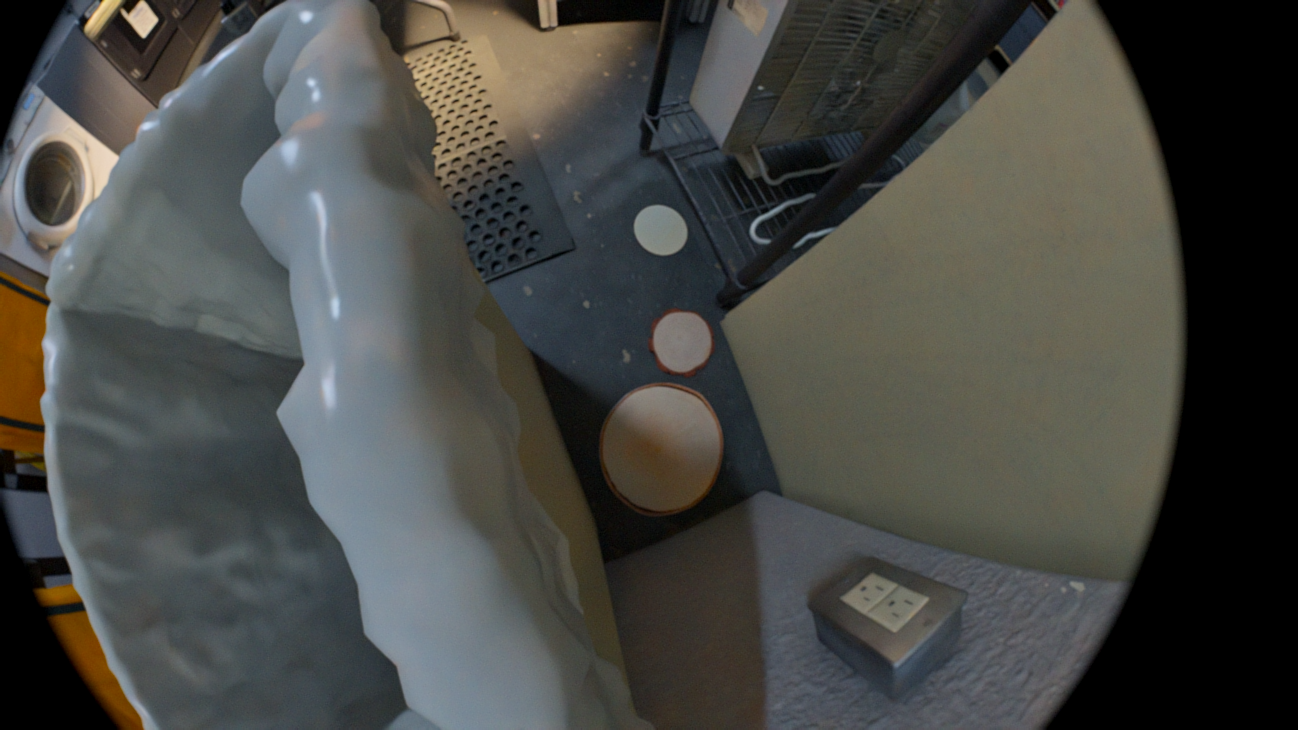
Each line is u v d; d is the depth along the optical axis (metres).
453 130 0.757
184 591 0.104
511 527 0.058
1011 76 0.075
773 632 0.236
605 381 0.646
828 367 0.383
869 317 0.294
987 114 0.107
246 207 0.053
